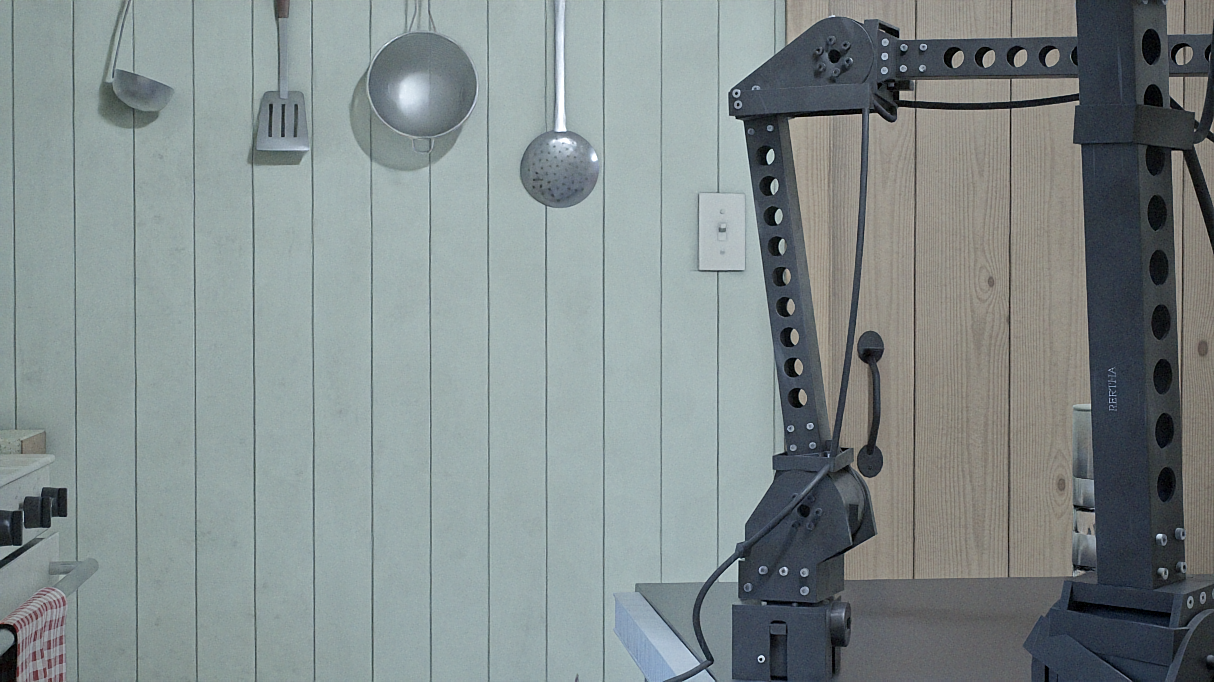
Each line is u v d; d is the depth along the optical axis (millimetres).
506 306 3048
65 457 2997
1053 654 1045
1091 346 1036
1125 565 1034
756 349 3082
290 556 3029
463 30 3032
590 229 3056
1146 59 1032
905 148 3177
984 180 3189
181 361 3009
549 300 3053
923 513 3194
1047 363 3205
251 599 3026
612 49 3051
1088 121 1021
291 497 3027
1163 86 1022
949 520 3198
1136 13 1004
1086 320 3209
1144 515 1024
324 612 3036
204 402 3013
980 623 2129
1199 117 3216
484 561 3055
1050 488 3211
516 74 3040
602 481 3067
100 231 2994
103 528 3005
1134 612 1041
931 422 3191
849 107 1773
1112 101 1014
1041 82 3193
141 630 3014
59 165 2986
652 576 3077
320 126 3017
